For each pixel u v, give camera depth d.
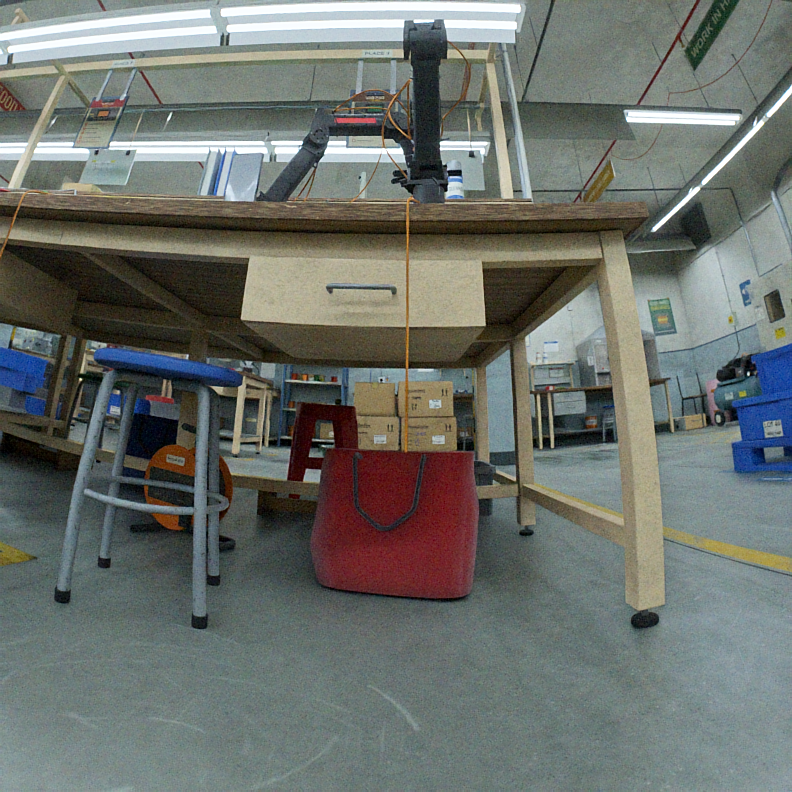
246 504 1.547
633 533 0.555
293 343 0.921
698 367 5.827
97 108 2.144
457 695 0.357
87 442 0.616
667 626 0.445
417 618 0.606
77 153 2.619
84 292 1.464
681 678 0.304
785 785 0.113
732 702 0.230
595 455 3.522
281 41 1.800
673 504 1.249
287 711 0.313
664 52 3.950
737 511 0.962
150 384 0.762
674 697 0.272
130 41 1.825
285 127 3.468
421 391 3.618
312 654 0.460
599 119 3.463
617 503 1.445
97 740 0.197
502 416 3.638
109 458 1.282
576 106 3.562
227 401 5.945
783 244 4.369
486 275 1.072
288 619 0.576
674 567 0.683
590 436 5.530
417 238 0.849
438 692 0.366
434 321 0.745
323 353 1.026
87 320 2.007
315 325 0.750
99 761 0.172
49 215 0.867
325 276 0.792
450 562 0.714
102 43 1.830
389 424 3.485
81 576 0.568
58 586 0.462
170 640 0.433
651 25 3.687
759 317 3.808
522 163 1.841
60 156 2.623
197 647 0.430
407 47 0.867
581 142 5.274
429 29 0.937
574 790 0.174
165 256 0.859
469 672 0.413
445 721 0.303
